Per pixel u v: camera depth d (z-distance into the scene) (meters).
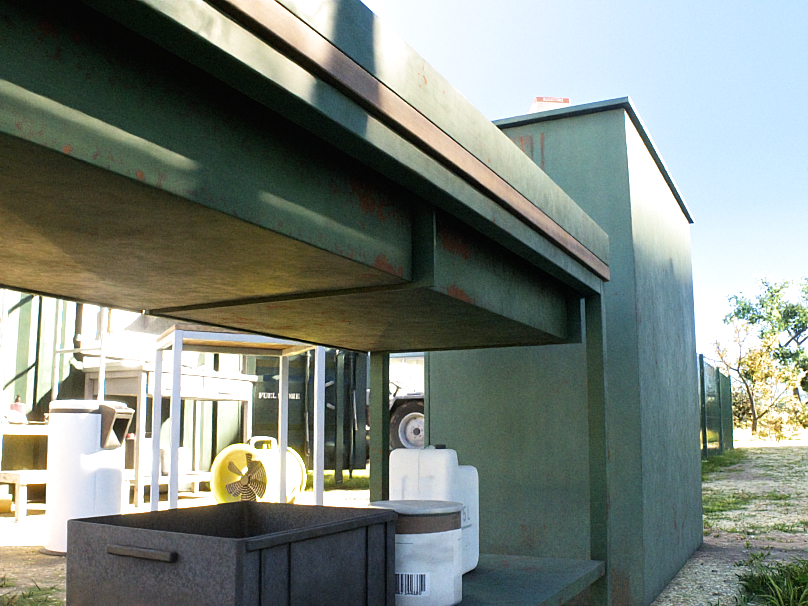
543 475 2.156
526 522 2.161
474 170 1.082
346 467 6.910
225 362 6.435
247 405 5.700
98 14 0.631
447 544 1.258
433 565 1.239
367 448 12.910
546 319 1.634
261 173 0.792
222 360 6.403
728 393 14.772
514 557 1.746
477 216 1.124
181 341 2.147
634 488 2.031
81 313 5.180
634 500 2.026
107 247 0.870
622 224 2.139
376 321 1.467
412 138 0.928
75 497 2.834
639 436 2.043
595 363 1.748
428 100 0.960
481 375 2.286
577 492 2.103
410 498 1.502
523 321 1.498
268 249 0.886
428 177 0.967
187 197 0.691
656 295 2.414
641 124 2.305
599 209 2.177
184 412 5.961
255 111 0.845
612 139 2.183
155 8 0.557
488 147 1.139
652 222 2.451
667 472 2.410
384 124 0.872
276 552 0.907
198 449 5.919
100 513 2.868
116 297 1.203
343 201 0.933
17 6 0.535
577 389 2.142
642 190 2.327
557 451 2.146
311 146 0.878
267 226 0.796
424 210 1.101
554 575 1.515
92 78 0.598
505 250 1.507
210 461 6.218
